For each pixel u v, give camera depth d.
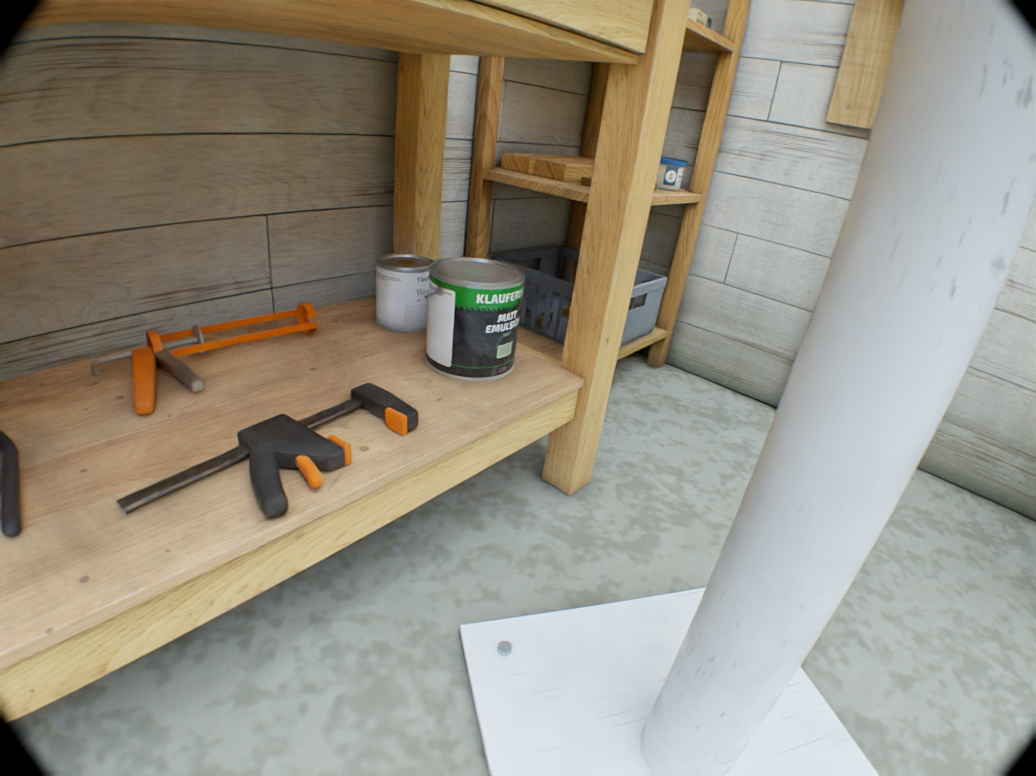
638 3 0.615
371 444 0.655
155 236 0.807
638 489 1.045
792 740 0.603
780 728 0.617
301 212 0.986
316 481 0.553
